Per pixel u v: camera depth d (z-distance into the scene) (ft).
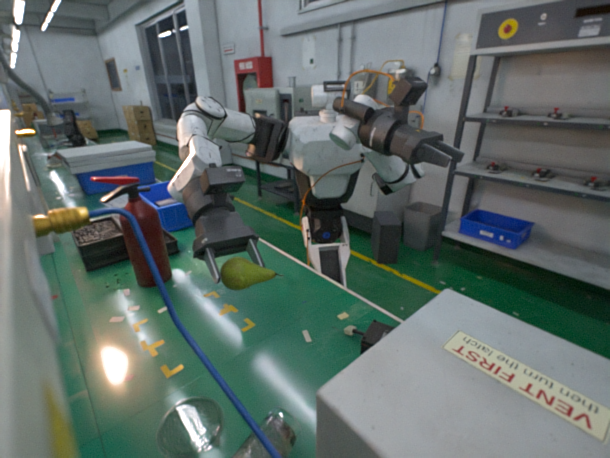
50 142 12.887
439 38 8.081
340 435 1.105
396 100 2.077
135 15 23.363
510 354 1.284
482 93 7.703
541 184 6.202
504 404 1.087
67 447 0.289
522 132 7.179
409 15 8.481
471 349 1.312
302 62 11.948
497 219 8.001
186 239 4.239
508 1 6.826
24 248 0.493
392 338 1.382
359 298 2.976
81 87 33.694
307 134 3.341
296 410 1.965
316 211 3.926
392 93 2.083
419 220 8.783
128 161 6.386
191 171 2.073
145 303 2.993
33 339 0.310
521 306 6.801
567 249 7.010
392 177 2.813
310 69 11.742
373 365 1.253
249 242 1.968
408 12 8.478
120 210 1.199
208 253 1.797
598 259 6.591
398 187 2.943
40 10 25.185
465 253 8.948
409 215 8.980
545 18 5.408
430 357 1.281
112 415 1.969
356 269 8.340
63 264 3.716
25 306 0.332
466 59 7.748
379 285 7.653
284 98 10.475
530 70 6.753
